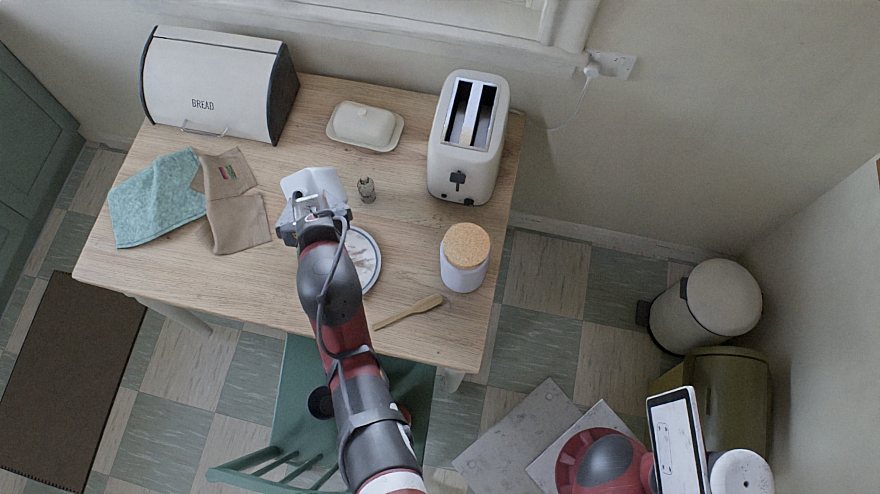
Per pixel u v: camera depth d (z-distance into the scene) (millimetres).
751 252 1866
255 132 1350
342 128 1352
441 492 1756
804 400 1391
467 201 1275
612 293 2014
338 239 878
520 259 2063
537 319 1977
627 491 821
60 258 2052
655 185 1659
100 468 1764
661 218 1836
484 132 1262
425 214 1316
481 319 1220
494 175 1220
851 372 1228
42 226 2088
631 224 1923
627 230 1972
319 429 1398
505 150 1384
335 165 1365
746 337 1782
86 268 1258
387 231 1298
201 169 1347
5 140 1760
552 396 1862
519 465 1777
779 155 1384
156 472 1765
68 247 2070
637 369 1909
